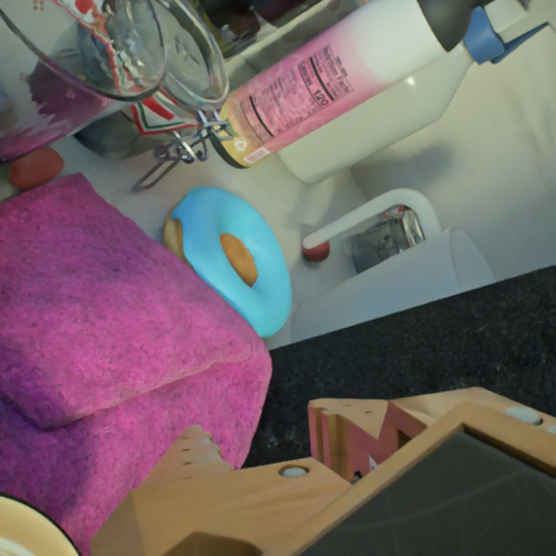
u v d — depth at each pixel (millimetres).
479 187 678
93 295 283
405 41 404
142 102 328
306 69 432
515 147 650
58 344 260
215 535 77
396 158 691
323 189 617
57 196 309
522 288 319
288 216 536
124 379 270
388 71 420
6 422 244
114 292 290
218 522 80
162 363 282
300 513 80
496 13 486
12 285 269
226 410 321
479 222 694
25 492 239
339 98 436
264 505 83
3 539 162
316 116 448
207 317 309
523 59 613
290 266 507
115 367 268
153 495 89
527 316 303
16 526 166
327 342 374
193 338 296
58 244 297
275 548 55
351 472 144
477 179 675
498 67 623
